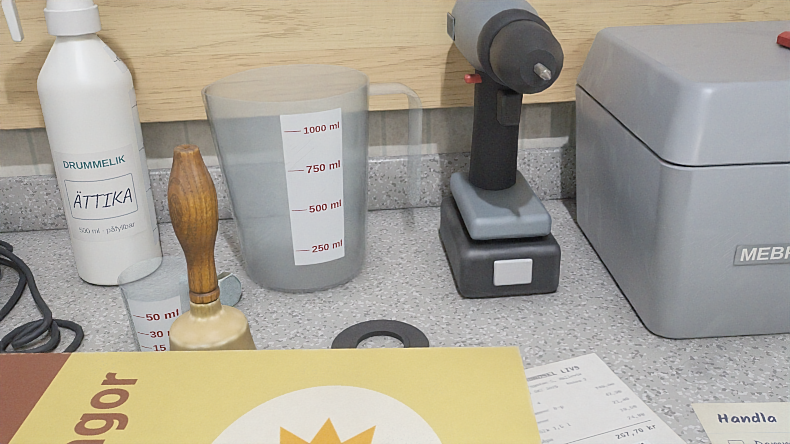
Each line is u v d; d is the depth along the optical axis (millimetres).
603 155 567
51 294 577
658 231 472
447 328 521
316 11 614
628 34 574
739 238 465
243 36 617
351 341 502
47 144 668
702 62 485
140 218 578
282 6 610
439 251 628
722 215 457
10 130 660
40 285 591
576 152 644
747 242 467
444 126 696
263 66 628
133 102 557
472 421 329
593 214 611
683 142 442
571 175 711
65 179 552
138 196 572
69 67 522
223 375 365
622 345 497
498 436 320
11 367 375
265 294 569
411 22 625
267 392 352
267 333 520
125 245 575
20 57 607
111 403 347
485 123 554
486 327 520
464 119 695
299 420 333
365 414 335
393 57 635
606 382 460
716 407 437
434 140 700
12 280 599
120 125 546
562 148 704
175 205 393
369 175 692
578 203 654
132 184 565
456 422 329
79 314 549
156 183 676
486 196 570
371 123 688
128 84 549
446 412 335
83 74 523
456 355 375
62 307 559
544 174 708
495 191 579
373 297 561
